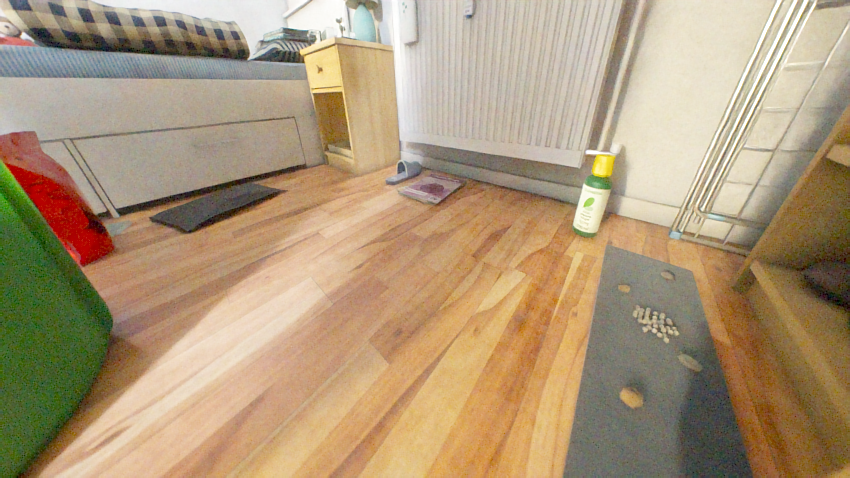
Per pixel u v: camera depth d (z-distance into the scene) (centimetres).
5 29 97.4
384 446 28.1
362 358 37.6
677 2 55.5
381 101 122.9
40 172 55.4
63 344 32.1
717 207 61.2
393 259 59.9
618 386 32.3
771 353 35.9
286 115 124.6
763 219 56.6
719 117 56.5
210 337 42.0
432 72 95.7
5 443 25.6
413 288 50.7
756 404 30.4
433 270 55.6
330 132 141.8
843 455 24.9
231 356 38.7
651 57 61.1
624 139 69.9
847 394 24.7
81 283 38.3
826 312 33.3
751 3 49.1
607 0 54.8
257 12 173.5
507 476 25.6
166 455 28.1
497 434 28.7
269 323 44.2
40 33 71.7
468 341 39.5
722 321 41.0
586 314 43.3
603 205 60.6
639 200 71.0
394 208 86.5
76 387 32.5
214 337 42.0
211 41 97.6
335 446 28.3
